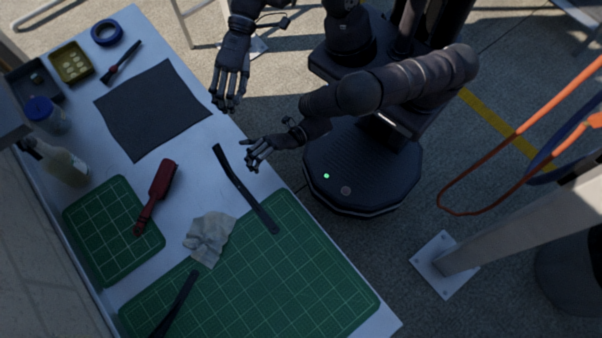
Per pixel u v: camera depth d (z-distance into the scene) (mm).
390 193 1842
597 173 857
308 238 1121
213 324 1040
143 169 1224
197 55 2506
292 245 1115
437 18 1151
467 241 1566
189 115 1291
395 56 1227
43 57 1408
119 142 1260
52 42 2588
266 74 2432
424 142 2220
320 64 1238
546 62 2404
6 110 709
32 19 2673
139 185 1204
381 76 812
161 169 1164
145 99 1321
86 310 953
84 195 1193
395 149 1907
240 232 1134
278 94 2373
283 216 1148
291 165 2191
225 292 1071
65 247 1075
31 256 887
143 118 1293
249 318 1043
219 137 1259
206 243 1122
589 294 1569
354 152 1929
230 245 1120
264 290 1070
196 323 1042
